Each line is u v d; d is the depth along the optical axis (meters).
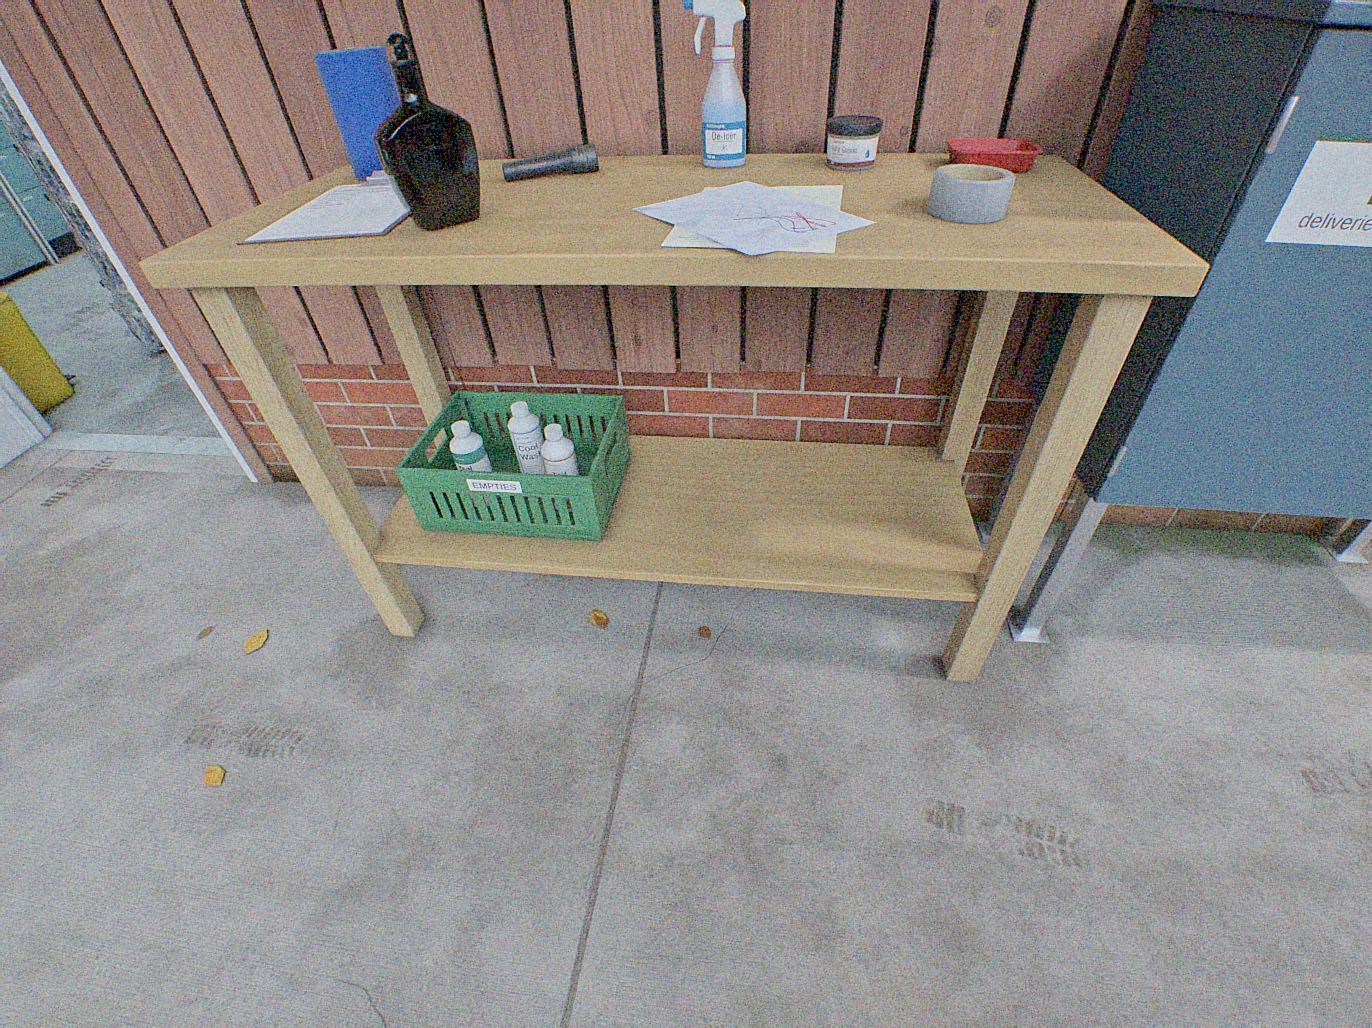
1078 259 0.694
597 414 1.424
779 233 0.783
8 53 1.158
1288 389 0.894
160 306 1.527
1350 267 0.772
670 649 1.399
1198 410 0.939
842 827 1.095
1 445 2.064
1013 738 1.205
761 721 1.257
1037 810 1.099
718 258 0.743
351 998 0.925
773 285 0.757
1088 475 1.105
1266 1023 0.848
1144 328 0.949
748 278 0.755
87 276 3.579
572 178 1.053
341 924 1.003
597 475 1.216
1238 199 0.753
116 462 2.058
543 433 1.481
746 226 0.807
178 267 0.835
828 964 0.941
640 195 0.952
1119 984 0.899
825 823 1.101
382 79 1.033
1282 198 0.734
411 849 1.092
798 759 1.194
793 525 1.294
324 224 0.905
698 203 0.903
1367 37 0.619
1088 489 1.102
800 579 1.181
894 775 1.161
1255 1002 0.868
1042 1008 0.884
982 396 1.320
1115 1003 0.882
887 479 1.395
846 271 0.734
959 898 1.000
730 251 0.747
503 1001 0.919
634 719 1.272
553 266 0.774
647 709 1.288
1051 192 0.898
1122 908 0.975
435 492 1.243
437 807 1.148
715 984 0.928
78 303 3.241
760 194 0.923
